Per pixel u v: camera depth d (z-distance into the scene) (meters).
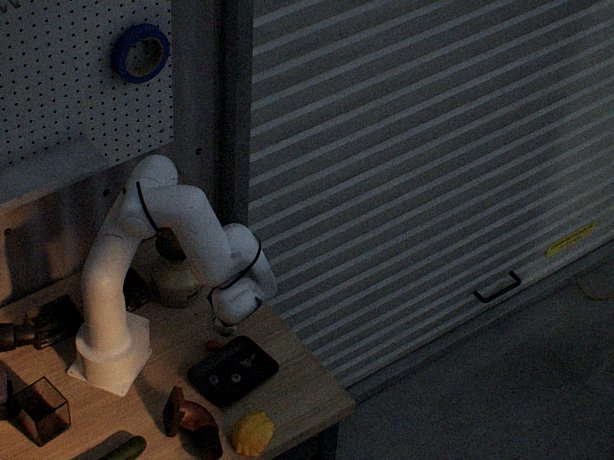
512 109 3.458
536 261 4.039
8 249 2.738
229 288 2.459
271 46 2.774
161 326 2.778
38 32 2.400
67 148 2.591
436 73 3.187
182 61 2.704
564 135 3.713
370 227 3.401
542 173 3.741
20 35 2.379
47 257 2.822
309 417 2.635
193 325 2.785
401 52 3.041
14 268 2.781
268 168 3.017
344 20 2.859
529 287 4.094
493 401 3.842
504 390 3.872
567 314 4.091
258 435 2.534
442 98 3.246
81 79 2.530
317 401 2.663
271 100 2.874
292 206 3.152
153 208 2.341
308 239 3.270
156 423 2.604
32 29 2.387
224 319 2.482
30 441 2.557
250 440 2.535
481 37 3.193
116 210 2.549
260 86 2.822
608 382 3.911
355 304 3.551
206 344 2.720
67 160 2.567
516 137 3.570
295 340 2.771
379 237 3.432
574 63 3.508
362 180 3.241
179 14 2.625
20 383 2.653
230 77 2.752
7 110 2.463
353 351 3.688
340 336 3.622
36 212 2.723
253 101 2.854
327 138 3.082
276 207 3.118
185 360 2.718
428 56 3.122
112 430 2.587
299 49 2.844
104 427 2.590
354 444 3.712
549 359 3.962
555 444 3.744
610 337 4.034
